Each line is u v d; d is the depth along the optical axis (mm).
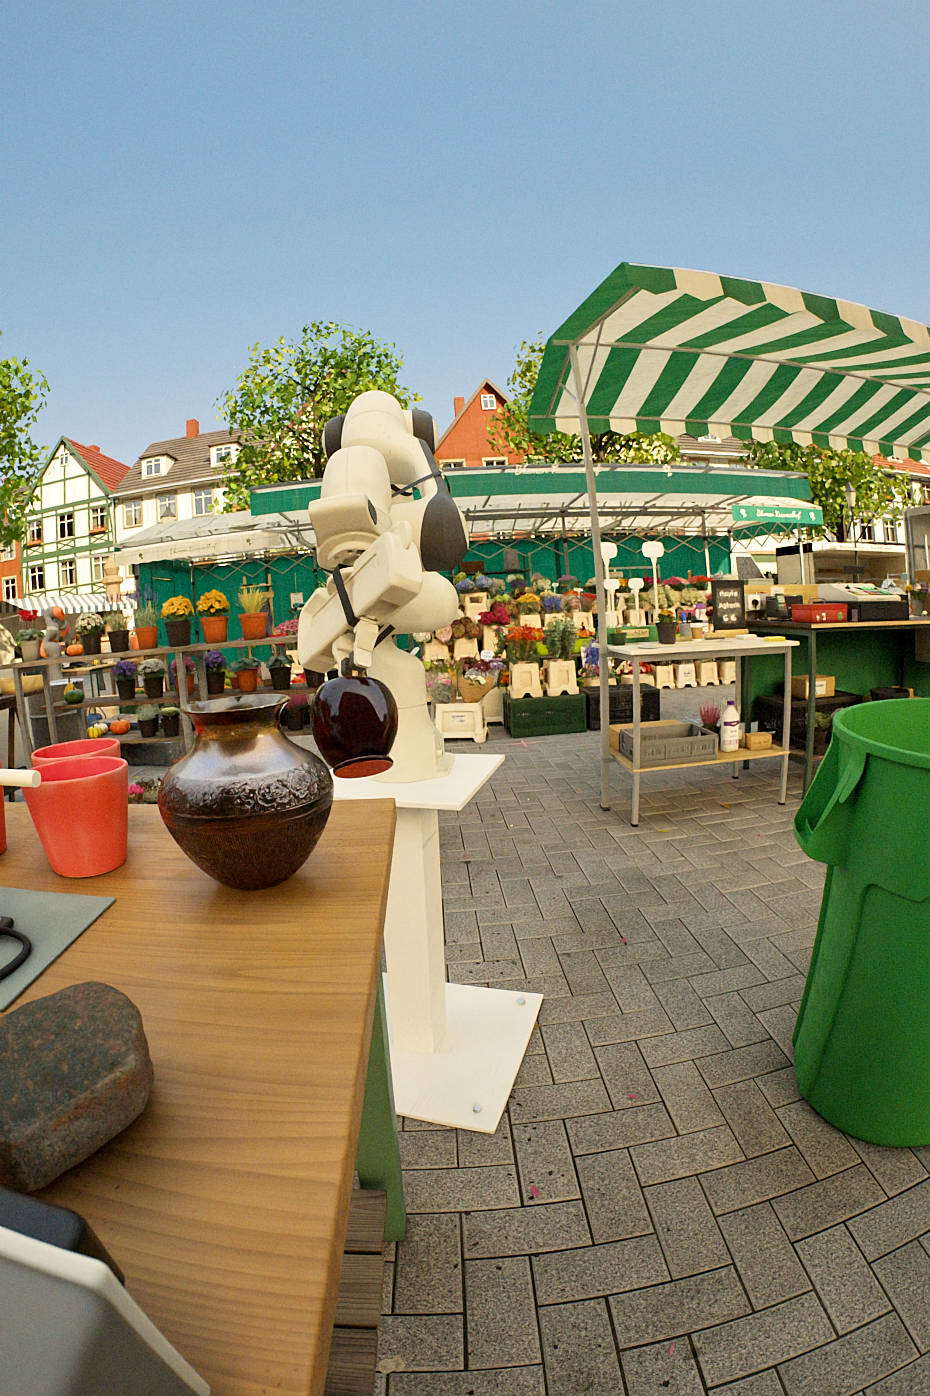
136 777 4111
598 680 5101
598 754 3864
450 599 1108
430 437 1036
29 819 660
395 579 558
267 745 453
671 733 2765
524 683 4639
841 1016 763
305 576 11021
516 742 4446
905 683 2968
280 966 351
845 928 780
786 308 1445
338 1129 210
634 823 2525
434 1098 1068
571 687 4593
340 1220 166
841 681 3069
